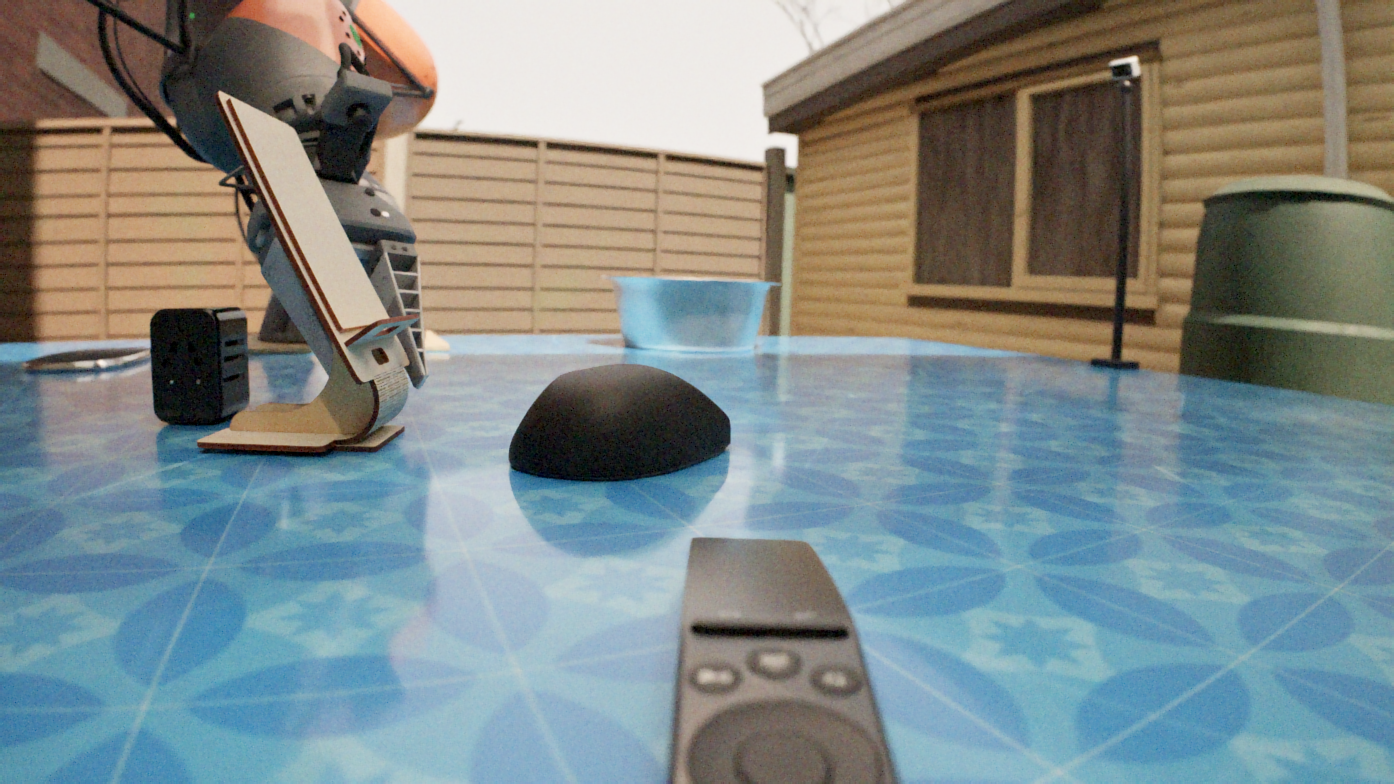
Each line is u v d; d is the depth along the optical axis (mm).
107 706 116
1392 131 1439
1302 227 1272
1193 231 2041
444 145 3288
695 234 3956
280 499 266
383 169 3156
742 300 1021
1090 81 2316
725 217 4025
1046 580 218
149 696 123
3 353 727
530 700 145
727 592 159
